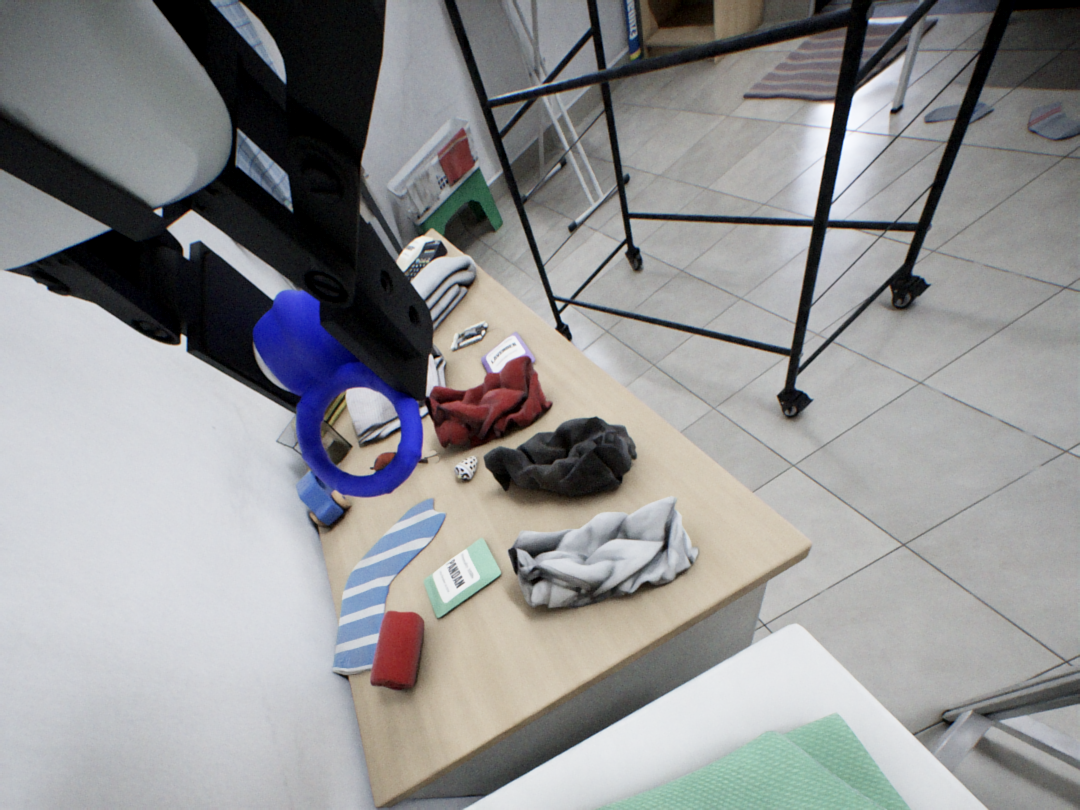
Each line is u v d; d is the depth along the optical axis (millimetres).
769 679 269
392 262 105
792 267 1479
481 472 537
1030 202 1180
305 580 581
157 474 455
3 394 354
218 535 482
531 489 485
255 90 72
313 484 609
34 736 245
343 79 59
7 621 265
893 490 1076
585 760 304
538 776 316
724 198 1773
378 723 463
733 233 1674
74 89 51
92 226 73
